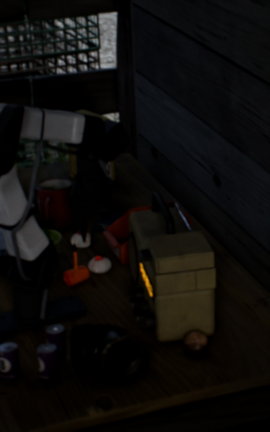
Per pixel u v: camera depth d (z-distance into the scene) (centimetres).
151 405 180.6
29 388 185.1
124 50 306.3
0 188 190.5
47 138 199.3
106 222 246.1
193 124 259.9
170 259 191.7
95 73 326.9
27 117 193.1
